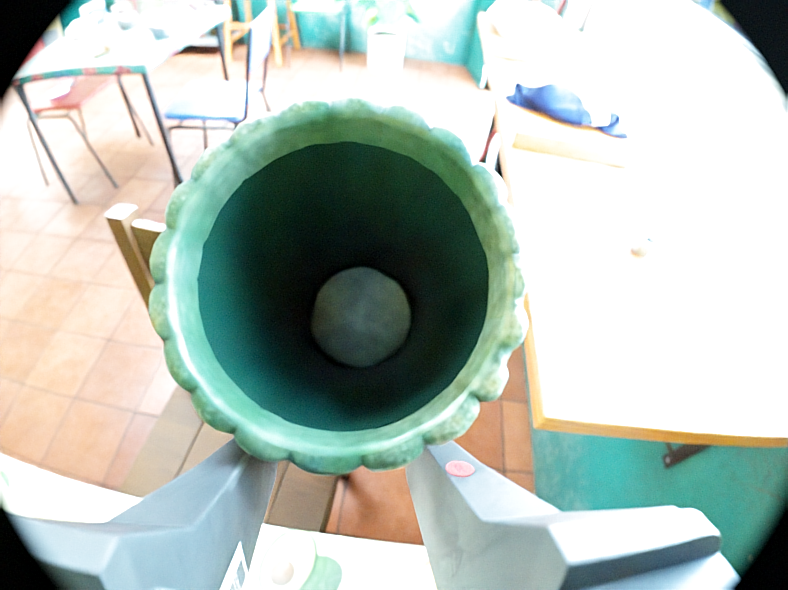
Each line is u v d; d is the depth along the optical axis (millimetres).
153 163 2108
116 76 1959
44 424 1151
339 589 391
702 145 717
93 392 1246
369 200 127
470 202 96
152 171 2059
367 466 82
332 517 1089
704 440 336
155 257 82
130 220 537
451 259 119
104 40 1304
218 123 2432
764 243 524
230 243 106
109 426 1181
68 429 1154
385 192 120
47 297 1471
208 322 96
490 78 833
